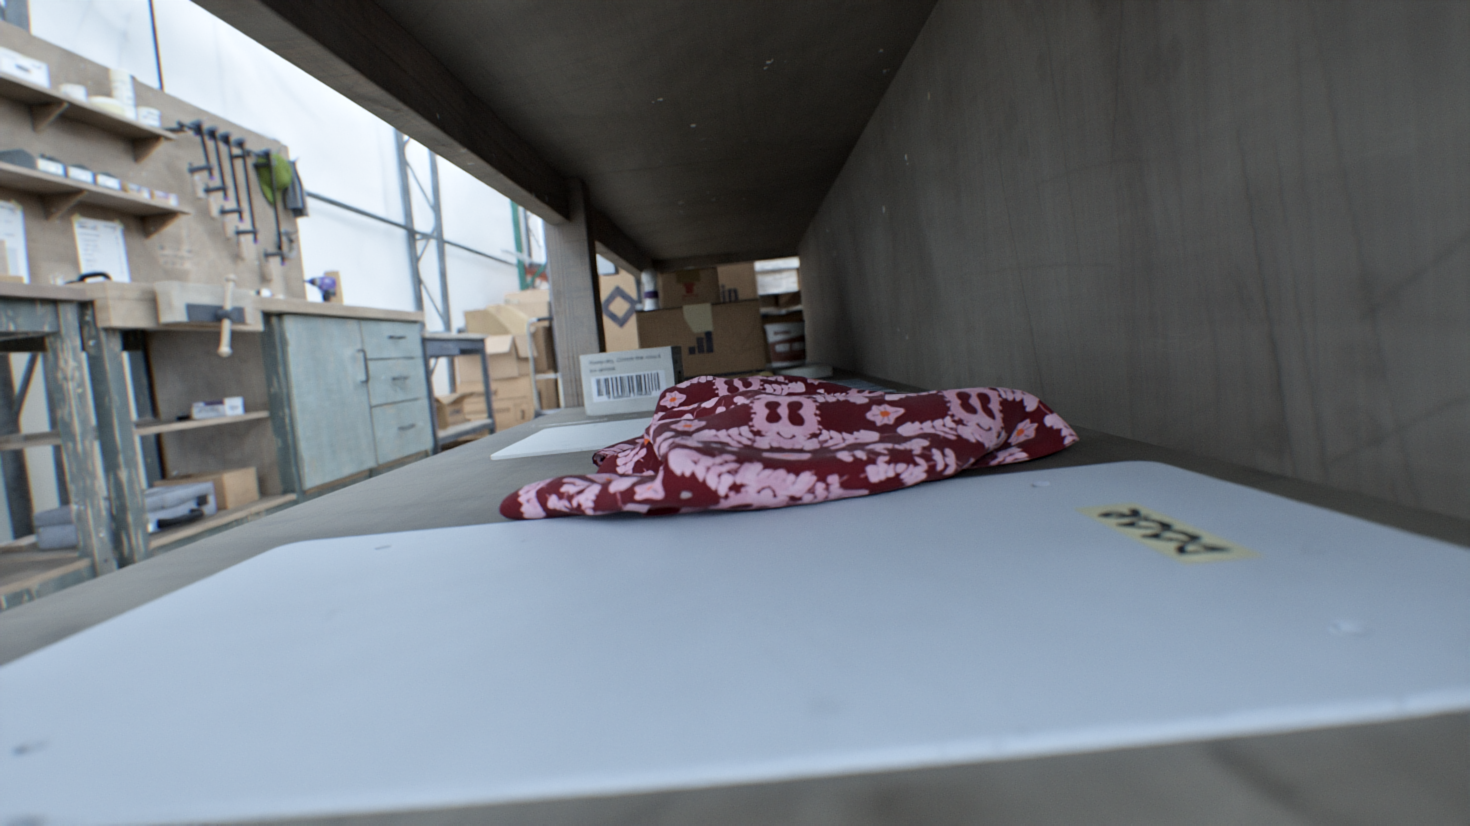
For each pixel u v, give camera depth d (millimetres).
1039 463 376
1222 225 322
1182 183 347
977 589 200
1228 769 117
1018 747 128
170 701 178
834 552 249
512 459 616
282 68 4742
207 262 3336
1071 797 114
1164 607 175
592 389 995
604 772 130
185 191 3239
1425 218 226
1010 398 397
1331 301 266
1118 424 432
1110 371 436
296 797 131
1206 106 324
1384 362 246
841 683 154
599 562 266
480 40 677
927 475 331
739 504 308
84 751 156
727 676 163
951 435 356
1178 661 148
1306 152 270
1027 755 127
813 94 928
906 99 844
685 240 2067
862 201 1187
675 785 129
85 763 151
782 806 120
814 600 205
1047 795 116
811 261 2057
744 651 176
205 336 2850
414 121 664
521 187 960
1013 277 575
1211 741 125
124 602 285
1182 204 349
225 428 2870
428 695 168
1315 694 130
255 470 2793
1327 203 263
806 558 245
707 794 125
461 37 667
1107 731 127
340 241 5264
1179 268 357
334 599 252
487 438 830
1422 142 224
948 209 727
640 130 1006
